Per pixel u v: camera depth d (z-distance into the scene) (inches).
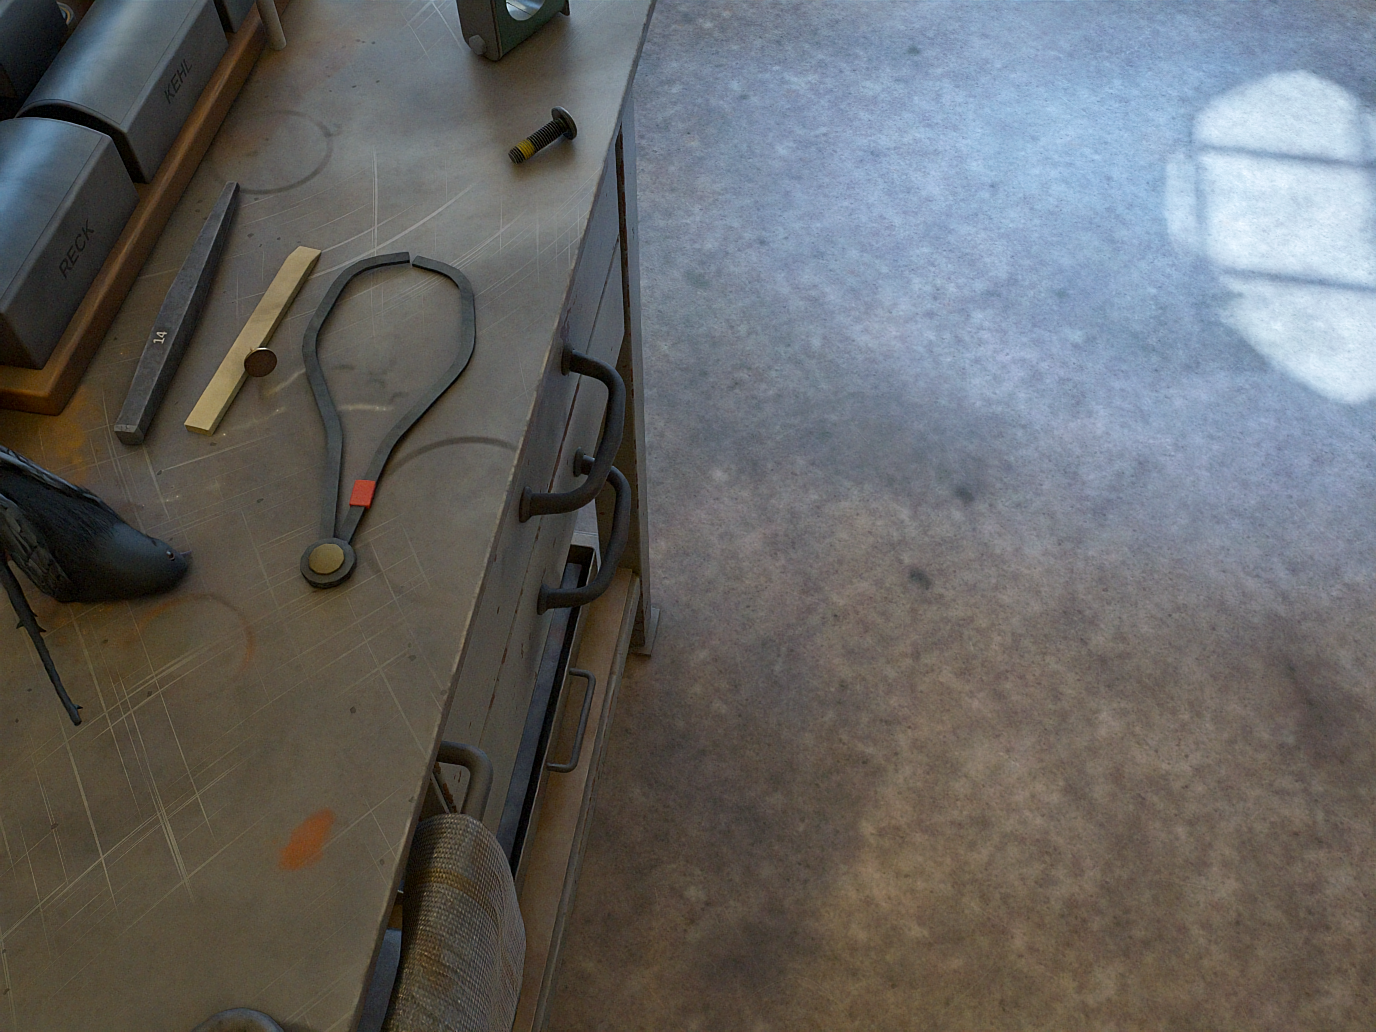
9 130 24.16
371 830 19.31
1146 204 75.51
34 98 24.81
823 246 73.30
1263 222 74.78
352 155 27.58
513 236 26.28
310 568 21.54
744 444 65.42
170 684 20.61
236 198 26.54
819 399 67.10
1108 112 80.05
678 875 53.06
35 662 20.80
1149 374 68.29
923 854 53.67
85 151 24.02
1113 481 64.39
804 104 80.15
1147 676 58.38
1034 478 64.44
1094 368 68.48
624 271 37.99
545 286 25.52
